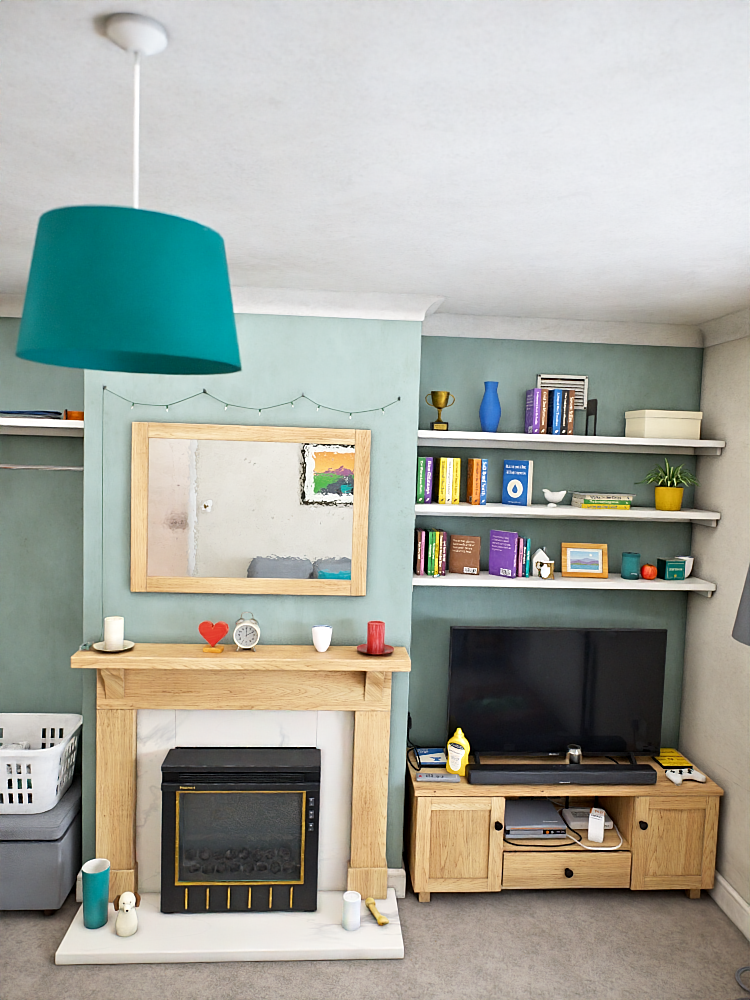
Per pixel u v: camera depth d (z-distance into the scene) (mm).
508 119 1308
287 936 2711
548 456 3319
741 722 2956
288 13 1010
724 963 2708
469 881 2974
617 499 3162
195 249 1006
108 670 2749
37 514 3178
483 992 2523
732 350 3096
